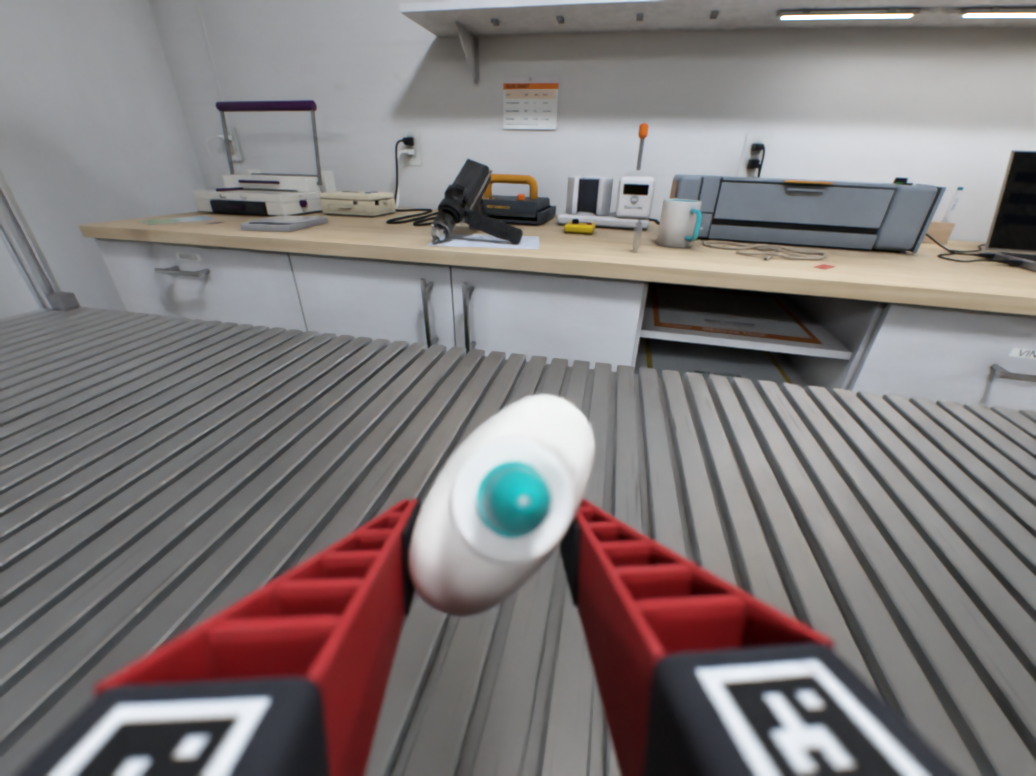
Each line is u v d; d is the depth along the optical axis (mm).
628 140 1269
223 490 346
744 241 1023
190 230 956
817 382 894
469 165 909
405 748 206
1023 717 213
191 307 1068
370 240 889
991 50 997
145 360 559
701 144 1230
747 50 1107
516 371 560
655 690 51
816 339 828
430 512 91
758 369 994
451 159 1414
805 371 956
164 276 1040
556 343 876
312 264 923
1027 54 985
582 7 975
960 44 1006
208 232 936
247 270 972
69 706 206
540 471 78
